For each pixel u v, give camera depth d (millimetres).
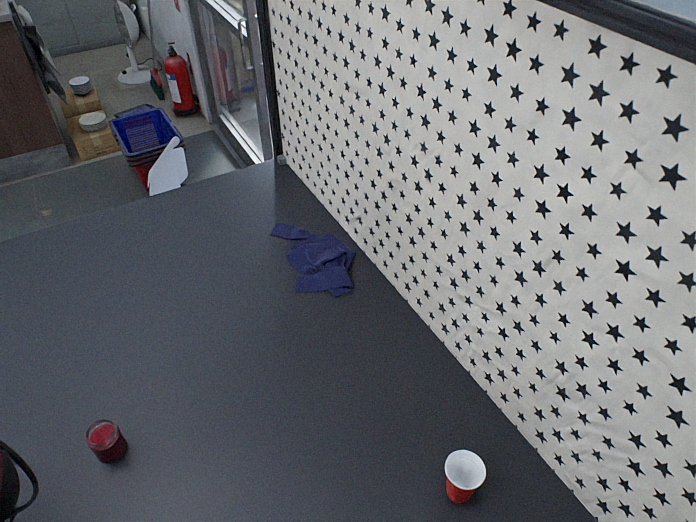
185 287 1555
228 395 1291
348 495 1114
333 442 1201
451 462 1078
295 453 1183
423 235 1294
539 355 1052
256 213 1804
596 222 810
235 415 1252
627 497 967
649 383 828
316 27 1411
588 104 749
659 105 659
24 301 1521
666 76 638
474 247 1120
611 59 694
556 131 817
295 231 1711
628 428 903
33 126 3046
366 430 1221
